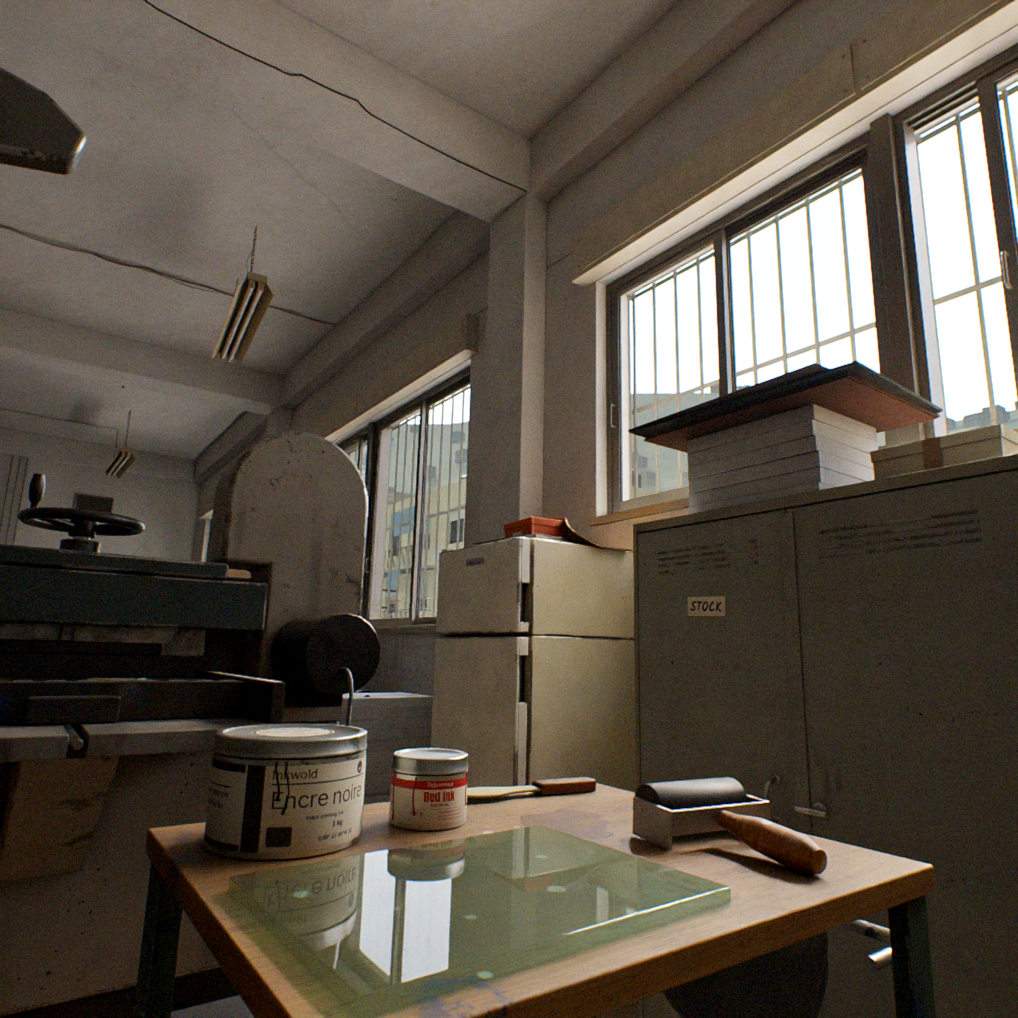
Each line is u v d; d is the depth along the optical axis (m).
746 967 0.719
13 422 8.668
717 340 2.696
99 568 1.333
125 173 4.019
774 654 1.617
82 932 1.161
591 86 3.293
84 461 9.377
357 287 5.224
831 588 1.526
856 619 1.472
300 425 6.686
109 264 4.991
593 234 3.168
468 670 2.504
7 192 4.216
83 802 1.032
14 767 1.037
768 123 2.434
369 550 5.124
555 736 2.322
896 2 2.200
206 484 9.928
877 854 0.588
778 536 1.651
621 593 2.598
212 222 4.465
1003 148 1.953
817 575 1.557
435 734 2.630
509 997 0.329
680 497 2.741
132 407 8.008
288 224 4.466
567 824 0.665
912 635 1.376
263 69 2.877
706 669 1.768
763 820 0.570
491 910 0.439
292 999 0.322
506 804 0.746
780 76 2.536
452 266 4.316
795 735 1.544
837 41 2.358
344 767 0.570
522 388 3.391
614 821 0.682
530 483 3.330
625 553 2.641
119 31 2.715
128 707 1.095
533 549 2.390
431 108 3.323
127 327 5.980
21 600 1.258
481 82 3.314
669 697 1.853
